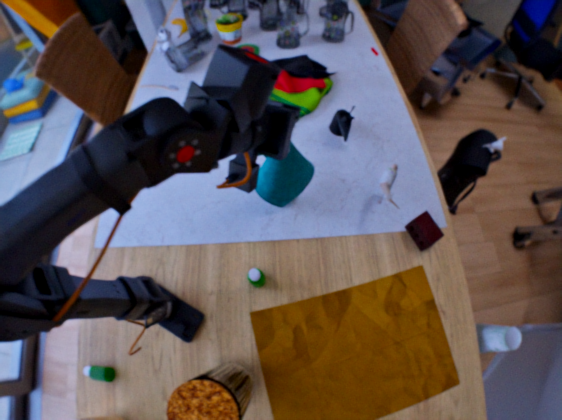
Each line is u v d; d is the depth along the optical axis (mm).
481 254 1321
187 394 296
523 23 1377
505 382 899
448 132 1675
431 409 452
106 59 1048
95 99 980
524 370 859
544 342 881
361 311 546
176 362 507
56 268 261
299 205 648
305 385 488
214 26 1002
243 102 240
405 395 468
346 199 652
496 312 1186
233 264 595
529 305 1184
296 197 637
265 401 476
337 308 551
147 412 460
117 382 483
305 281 577
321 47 912
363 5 2190
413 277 571
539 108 1773
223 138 276
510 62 2103
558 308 1158
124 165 197
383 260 591
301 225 627
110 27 1801
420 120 1715
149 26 1441
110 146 195
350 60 878
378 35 1575
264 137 346
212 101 236
